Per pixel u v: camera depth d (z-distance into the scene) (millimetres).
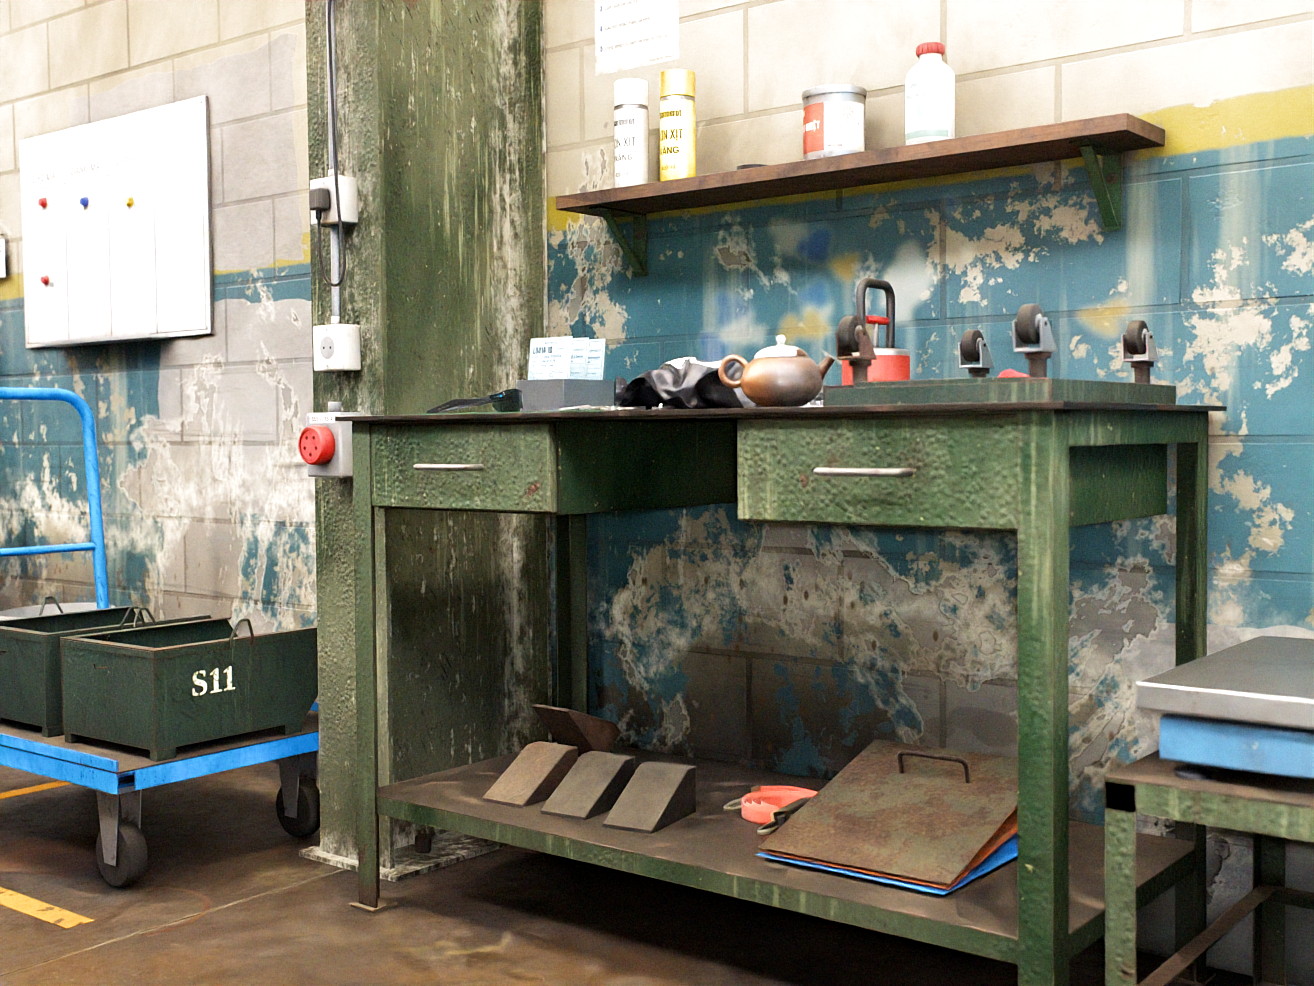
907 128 2360
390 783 2706
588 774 2415
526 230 3030
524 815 2361
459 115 2944
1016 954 1778
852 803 2179
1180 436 2063
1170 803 1631
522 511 2264
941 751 2297
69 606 4030
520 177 3035
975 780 2186
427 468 2334
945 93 2332
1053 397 1784
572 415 2161
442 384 2920
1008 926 1818
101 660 2690
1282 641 1967
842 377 2405
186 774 2631
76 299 4106
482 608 3021
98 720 2703
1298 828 1548
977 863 1992
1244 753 1608
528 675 3074
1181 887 2203
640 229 2850
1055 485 1726
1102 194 2233
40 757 2678
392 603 2828
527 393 2758
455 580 2959
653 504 2418
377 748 2556
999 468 1765
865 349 1962
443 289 2918
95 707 2708
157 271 3858
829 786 2244
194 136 3733
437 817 2411
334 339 2683
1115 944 1676
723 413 1990
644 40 2833
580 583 2931
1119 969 1674
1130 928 1664
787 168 2453
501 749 3073
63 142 4115
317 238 2772
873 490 1875
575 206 2749
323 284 2766
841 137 2429
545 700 3046
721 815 2350
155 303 3869
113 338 3895
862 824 2112
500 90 3034
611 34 2884
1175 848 2153
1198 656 2141
